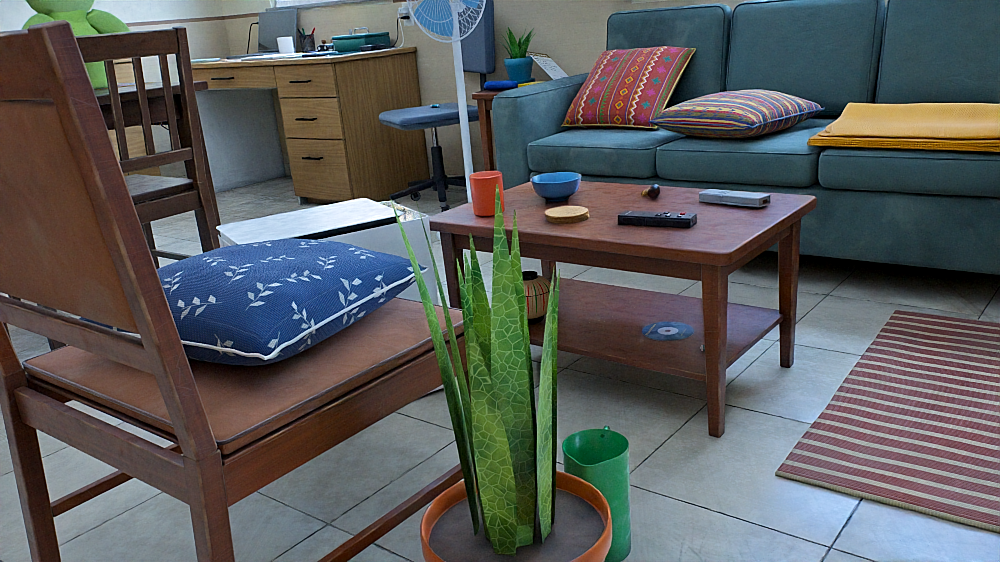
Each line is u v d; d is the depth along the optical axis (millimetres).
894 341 2161
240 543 1578
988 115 2407
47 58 834
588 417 1930
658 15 3254
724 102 2701
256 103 5138
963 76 2637
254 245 1415
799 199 1955
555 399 1123
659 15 3251
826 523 1483
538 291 2077
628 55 3220
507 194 2283
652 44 3275
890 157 2342
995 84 2590
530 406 1071
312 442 1159
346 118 4093
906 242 2394
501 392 1056
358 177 4199
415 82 4424
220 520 1048
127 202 904
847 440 1726
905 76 2740
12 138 966
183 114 2742
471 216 2077
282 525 1622
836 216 2493
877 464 1636
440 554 1136
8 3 4356
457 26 3329
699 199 2016
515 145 3124
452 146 4447
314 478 1778
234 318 1177
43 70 849
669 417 1897
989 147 2194
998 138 2204
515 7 3952
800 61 2934
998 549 1382
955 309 2351
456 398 1126
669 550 1447
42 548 1414
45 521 1412
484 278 2988
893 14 2754
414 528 1574
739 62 3072
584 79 3405
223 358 1193
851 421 1796
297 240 1437
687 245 1683
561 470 1722
